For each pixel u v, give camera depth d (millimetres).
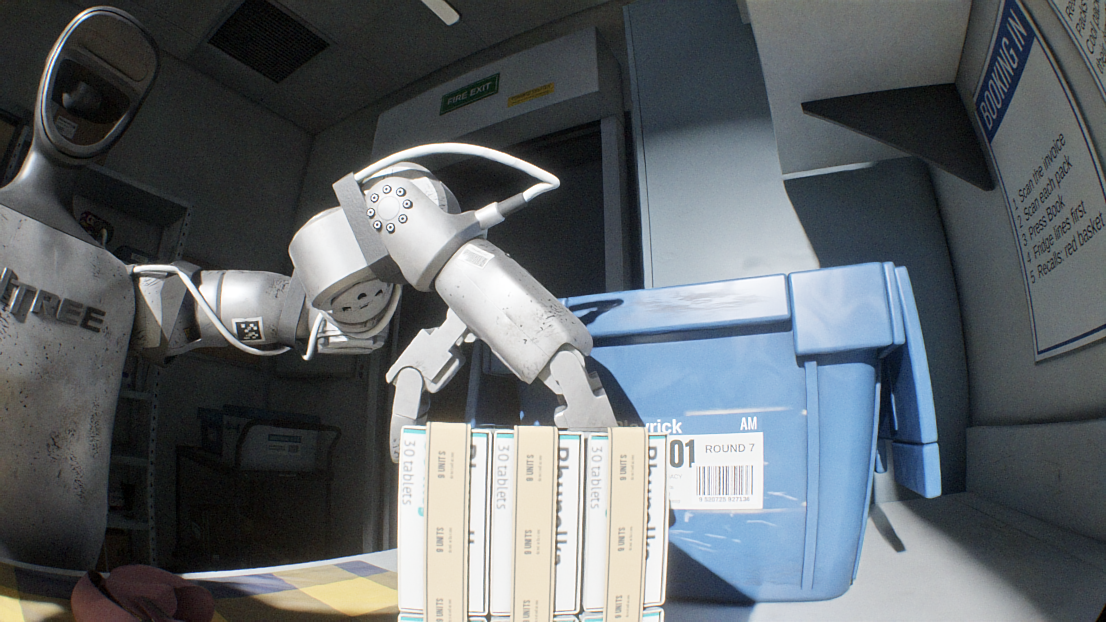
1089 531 134
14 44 1076
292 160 2879
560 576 89
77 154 233
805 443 261
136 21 248
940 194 563
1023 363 334
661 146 854
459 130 1847
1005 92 285
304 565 311
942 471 495
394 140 2060
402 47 2297
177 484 1878
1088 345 201
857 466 244
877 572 265
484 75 1866
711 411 293
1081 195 192
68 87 239
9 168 1034
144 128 1949
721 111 807
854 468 244
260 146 2657
